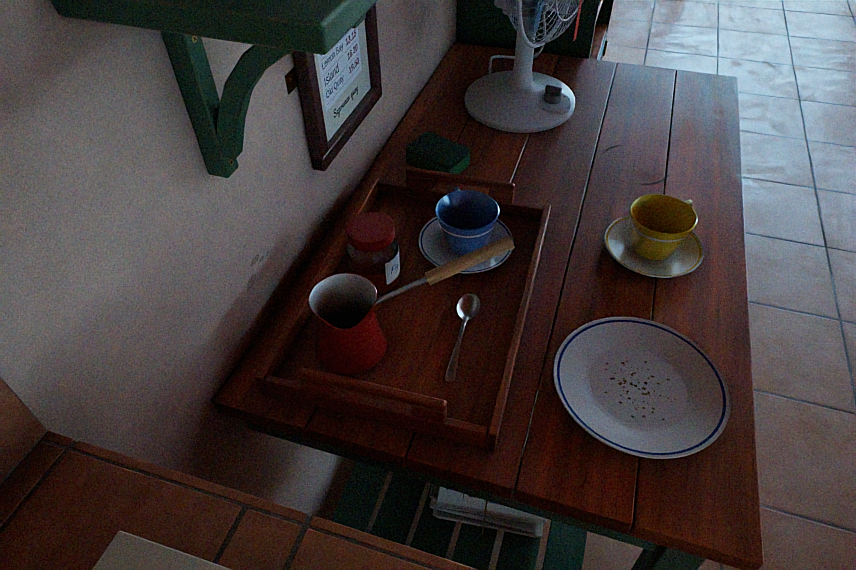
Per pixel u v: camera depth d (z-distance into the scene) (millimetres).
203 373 685
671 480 635
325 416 694
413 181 931
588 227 918
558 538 1111
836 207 2076
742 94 2614
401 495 1170
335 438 677
